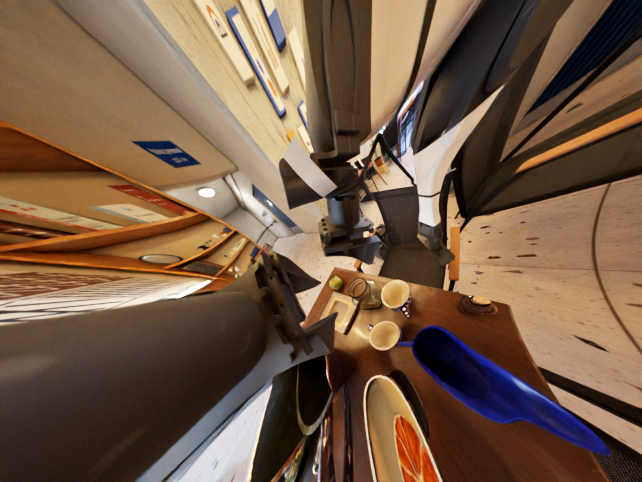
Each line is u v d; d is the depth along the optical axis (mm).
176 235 1785
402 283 366
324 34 100
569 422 156
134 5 1240
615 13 1214
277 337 63
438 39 151
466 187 666
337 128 111
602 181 575
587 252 747
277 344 62
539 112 1378
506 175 761
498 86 201
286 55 1612
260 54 1472
